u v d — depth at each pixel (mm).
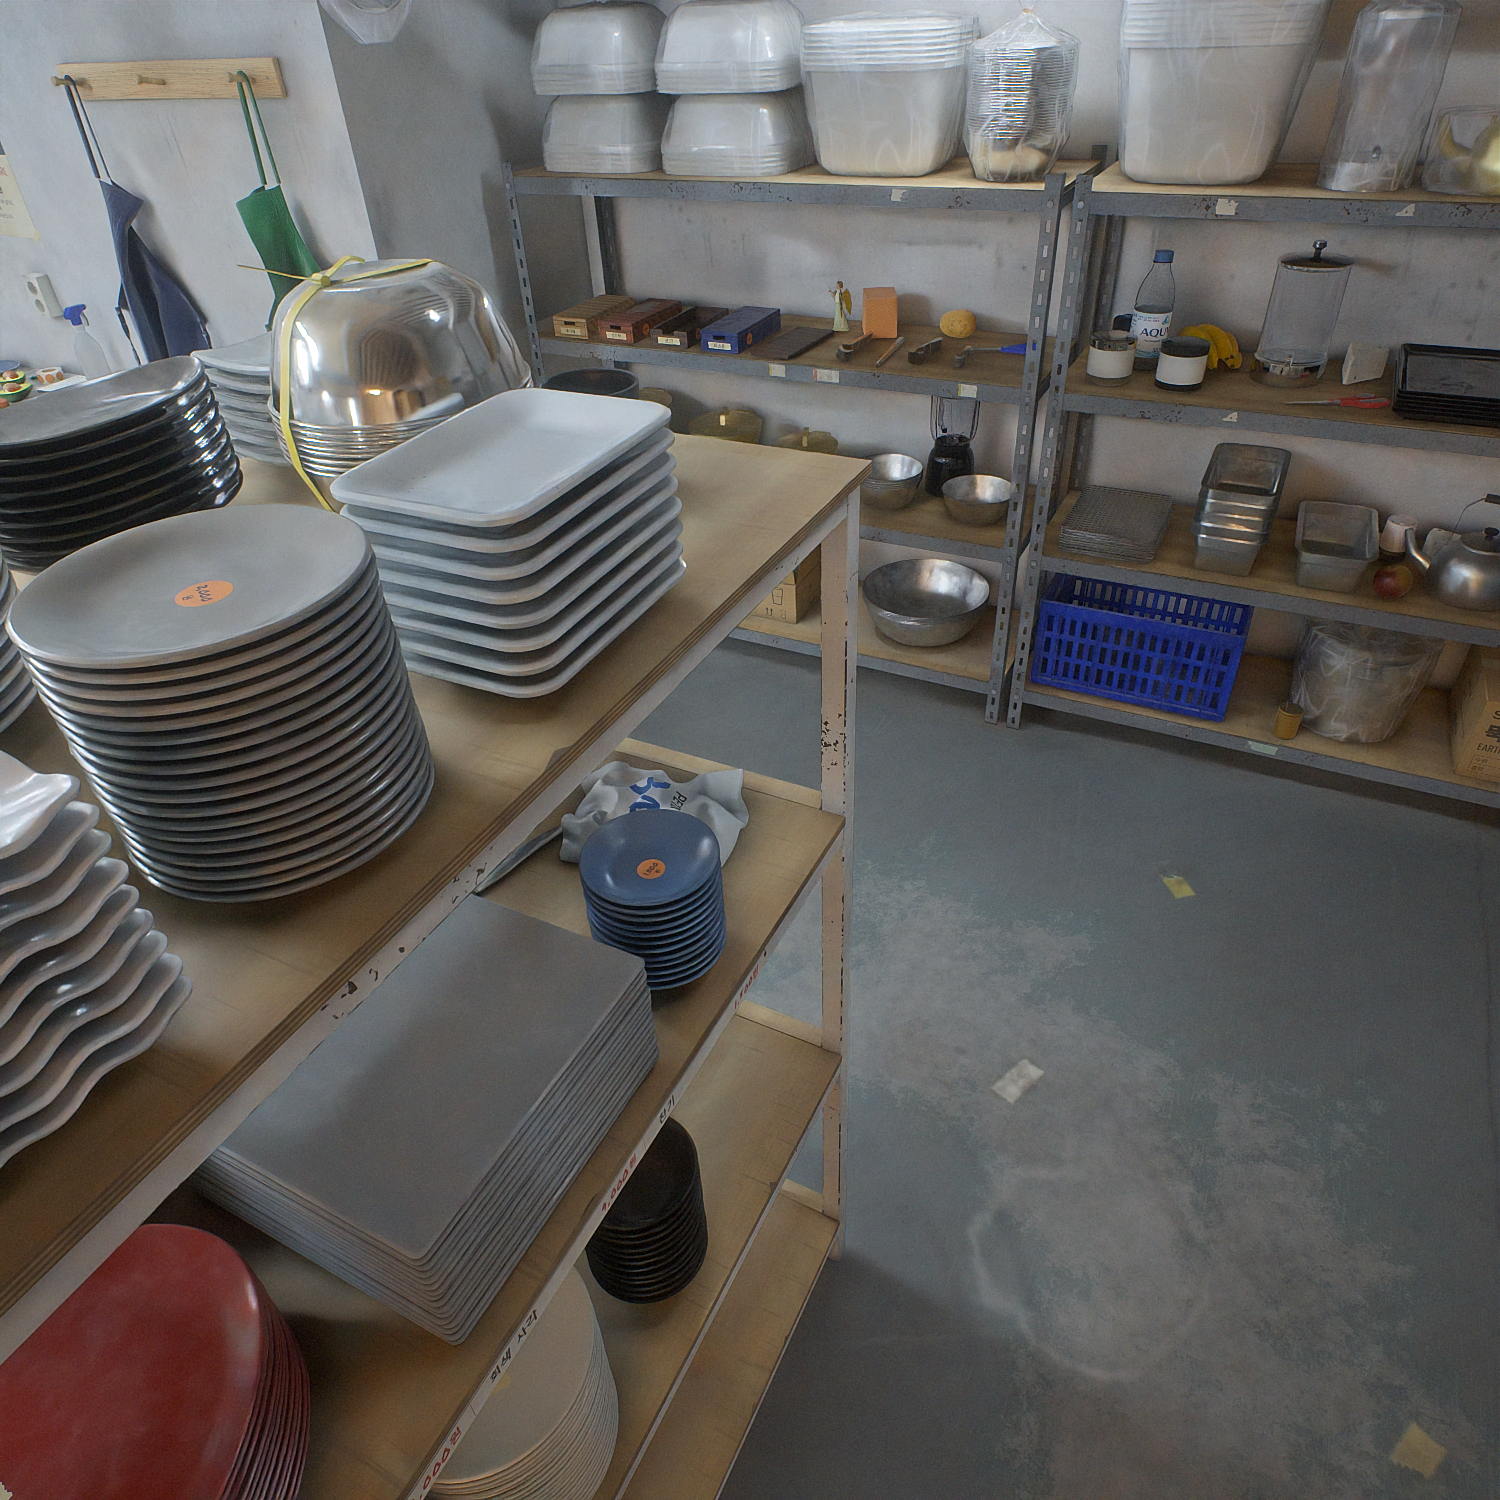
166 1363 644
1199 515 2543
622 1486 1073
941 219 2793
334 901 531
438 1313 707
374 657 502
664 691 737
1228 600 2543
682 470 976
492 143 2855
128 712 441
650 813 1001
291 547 532
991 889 2518
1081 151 2559
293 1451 663
